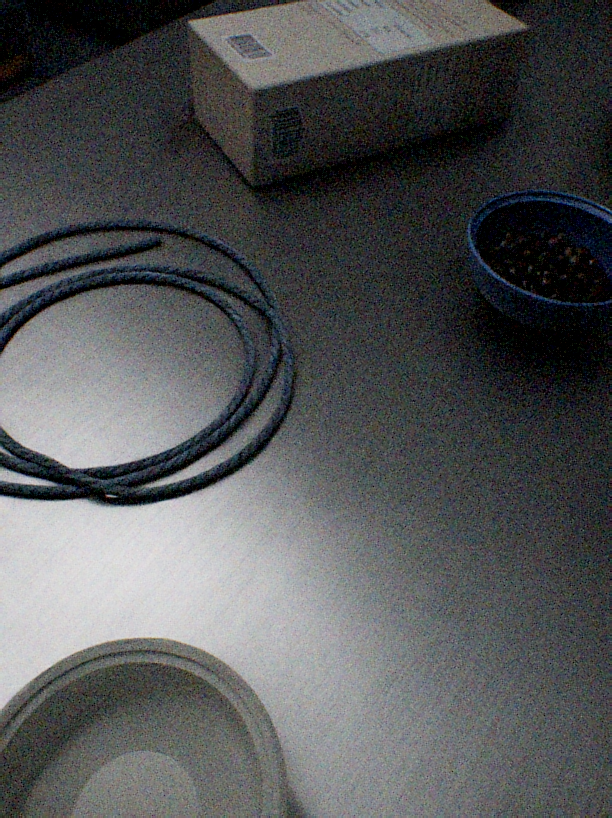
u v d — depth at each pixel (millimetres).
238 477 307
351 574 281
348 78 413
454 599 276
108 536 287
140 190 432
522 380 349
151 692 235
